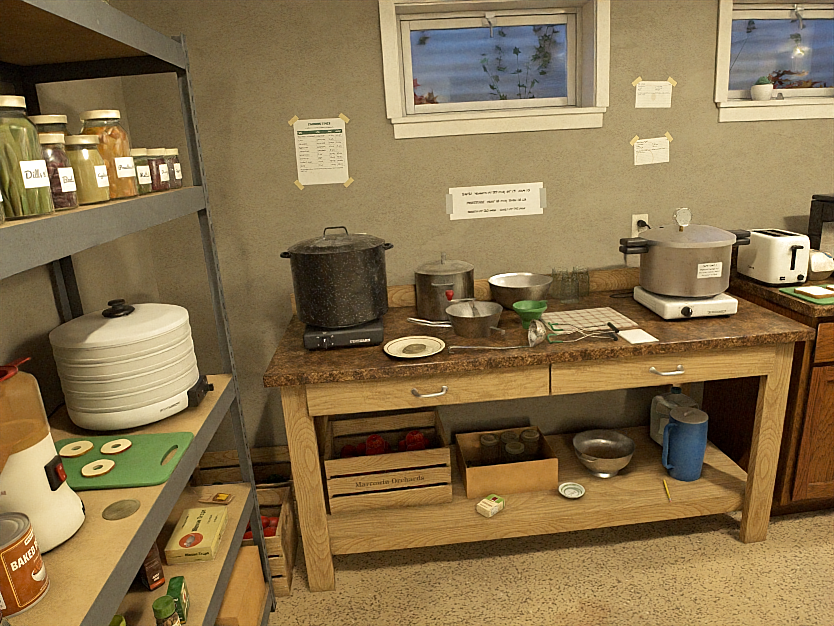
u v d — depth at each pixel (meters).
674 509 2.070
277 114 2.193
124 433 1.367
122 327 1.328
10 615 0.800
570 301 2.322
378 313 1.938
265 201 2.280
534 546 2.177
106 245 1.923
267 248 2.332
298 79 2.163
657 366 1.839
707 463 2.286
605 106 2.258
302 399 1.803
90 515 1.044
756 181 2.401
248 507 1.735
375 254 1.886
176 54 1.386
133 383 1.327
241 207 2.279
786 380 1.914
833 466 2.090
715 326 1.915
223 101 2.165
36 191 0.818
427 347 1.881
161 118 2.164
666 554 2.078
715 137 2.337
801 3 2.333
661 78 2.257
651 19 2.192
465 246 2.389
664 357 1.832
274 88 2.166
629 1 2.168
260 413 2.529
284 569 1.962
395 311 2.338
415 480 2.110
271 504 2.230
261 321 2.414
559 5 2.245
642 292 2.150
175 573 1.426
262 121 2.196
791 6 2.334
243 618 1.617
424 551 2.190
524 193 2.344
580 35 2.312
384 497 2.116
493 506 2.058
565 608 1.869
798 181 2.414
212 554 1.465
